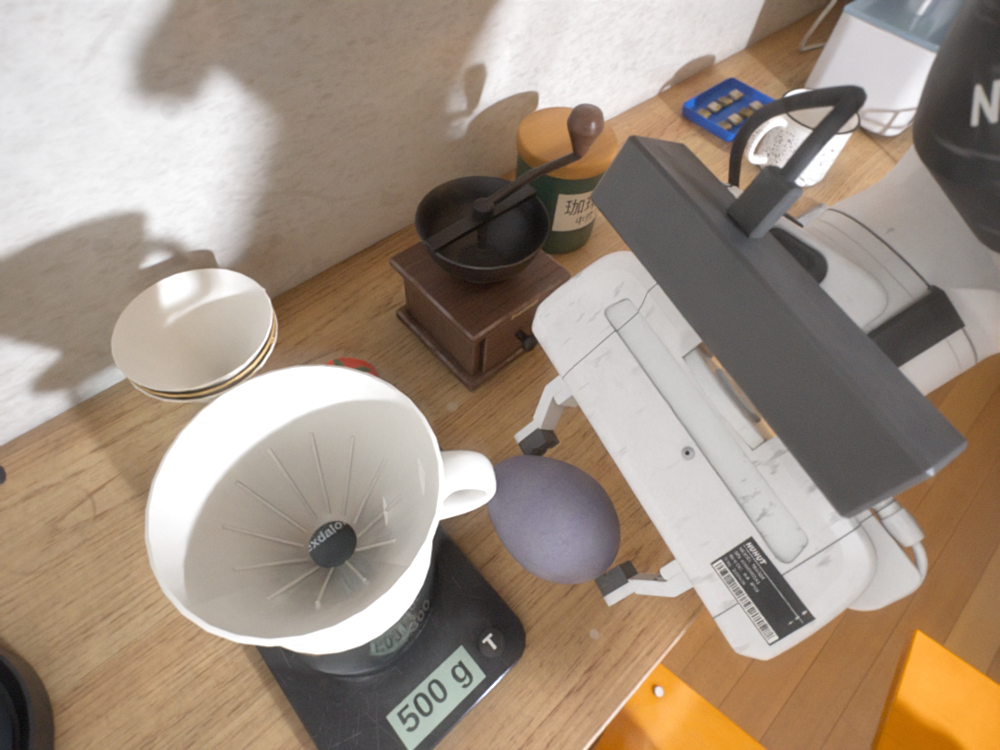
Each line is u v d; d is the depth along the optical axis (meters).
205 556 0.234
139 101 0.354
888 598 0.230
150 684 0.360
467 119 0.566
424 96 0.509
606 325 0.299
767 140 0.687
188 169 0.404
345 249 0.568
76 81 0.324
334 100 0.449
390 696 0.350
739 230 0.167
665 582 0.271
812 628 0.231
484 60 0.530
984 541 1.378
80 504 0.421
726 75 0.834
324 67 0.425
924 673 0.481
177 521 0.231
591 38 0.616
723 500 0.256
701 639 1.212
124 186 0.381
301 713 0.342
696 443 0.268
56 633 0.373
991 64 0.121
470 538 0.427
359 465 0.286
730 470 0.259
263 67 0.393
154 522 0.222
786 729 1.127
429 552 0.297
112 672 0.362
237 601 0.224
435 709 0.348
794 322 0.146
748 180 0.695
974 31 0.127
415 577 0.289
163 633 0.377
